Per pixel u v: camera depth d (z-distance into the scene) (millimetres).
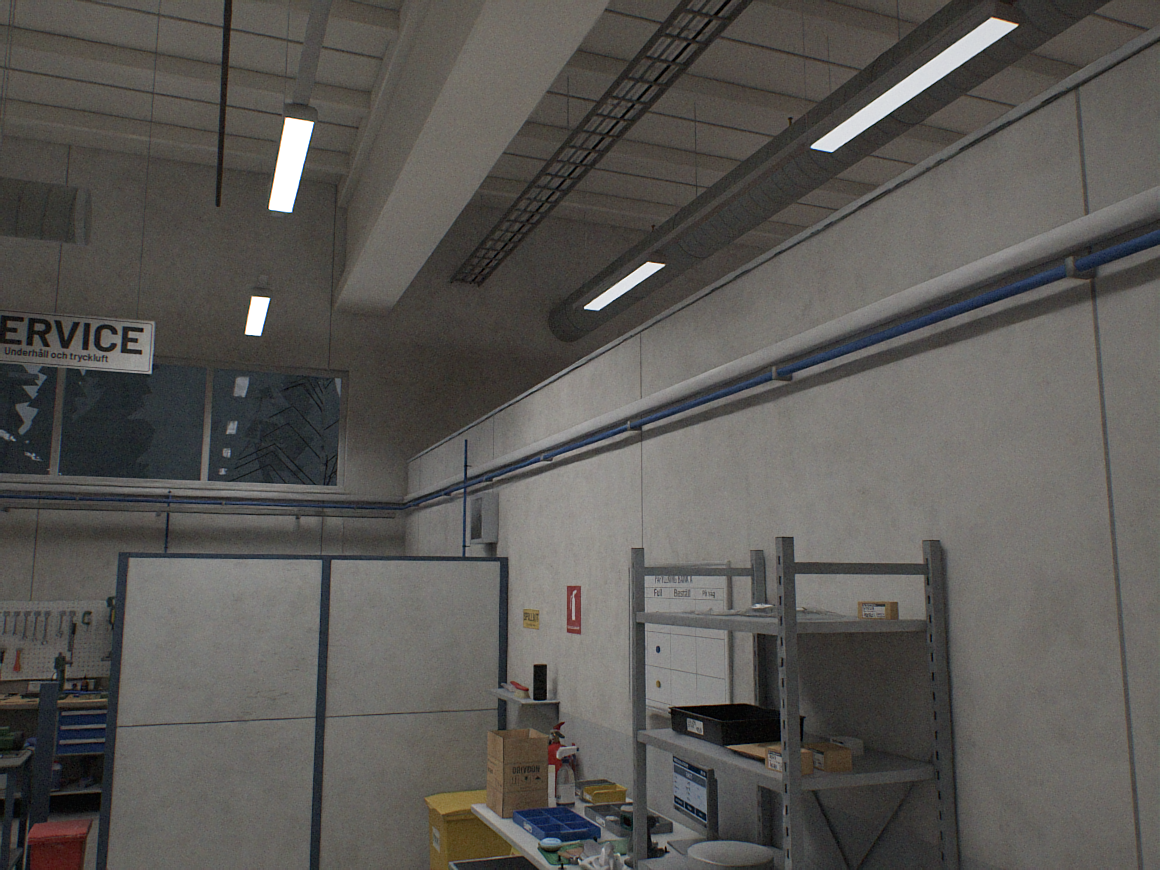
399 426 9468
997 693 2364
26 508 8064
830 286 3102
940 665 2504
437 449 8249
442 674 5920
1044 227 2310
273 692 5552
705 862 2864
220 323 8986
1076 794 2139
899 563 2516
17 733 5603
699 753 2711
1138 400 2050
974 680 2436
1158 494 1995
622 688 4427
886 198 2865
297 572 5693
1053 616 2223
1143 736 1996
